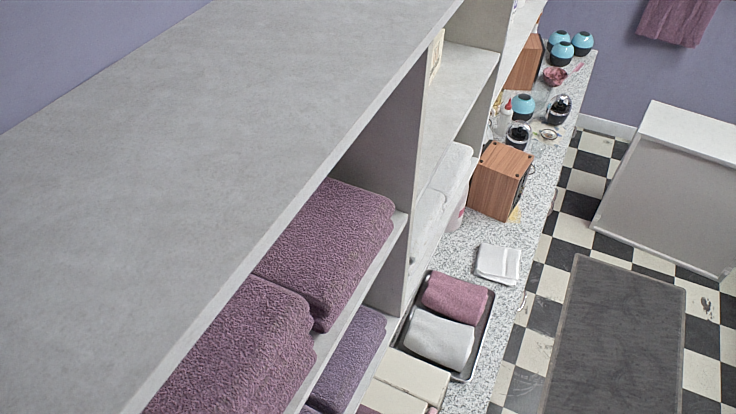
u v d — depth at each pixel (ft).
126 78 1.564
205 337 1.526
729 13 9.729
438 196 3.539
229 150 1.332
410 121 2.117
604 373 8.115
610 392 7.901
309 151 1.333
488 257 5.915
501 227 6.337
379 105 1.560
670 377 8.082
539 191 6.793
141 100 1.484
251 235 1.130
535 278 9.420
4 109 1.361
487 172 6.012
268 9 1.900
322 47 1.709
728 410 7.748
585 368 8.171
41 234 1.125
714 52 10.286
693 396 7.894
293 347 1.664
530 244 6.151
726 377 8.117
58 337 0.951
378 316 2.998
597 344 8.472
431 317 5.170
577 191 11.043
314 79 1.572
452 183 3.808
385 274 2.978
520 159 6.070
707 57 10.402
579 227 10.314
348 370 2.759
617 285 9.305
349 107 1.472
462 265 5.918
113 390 0.882
